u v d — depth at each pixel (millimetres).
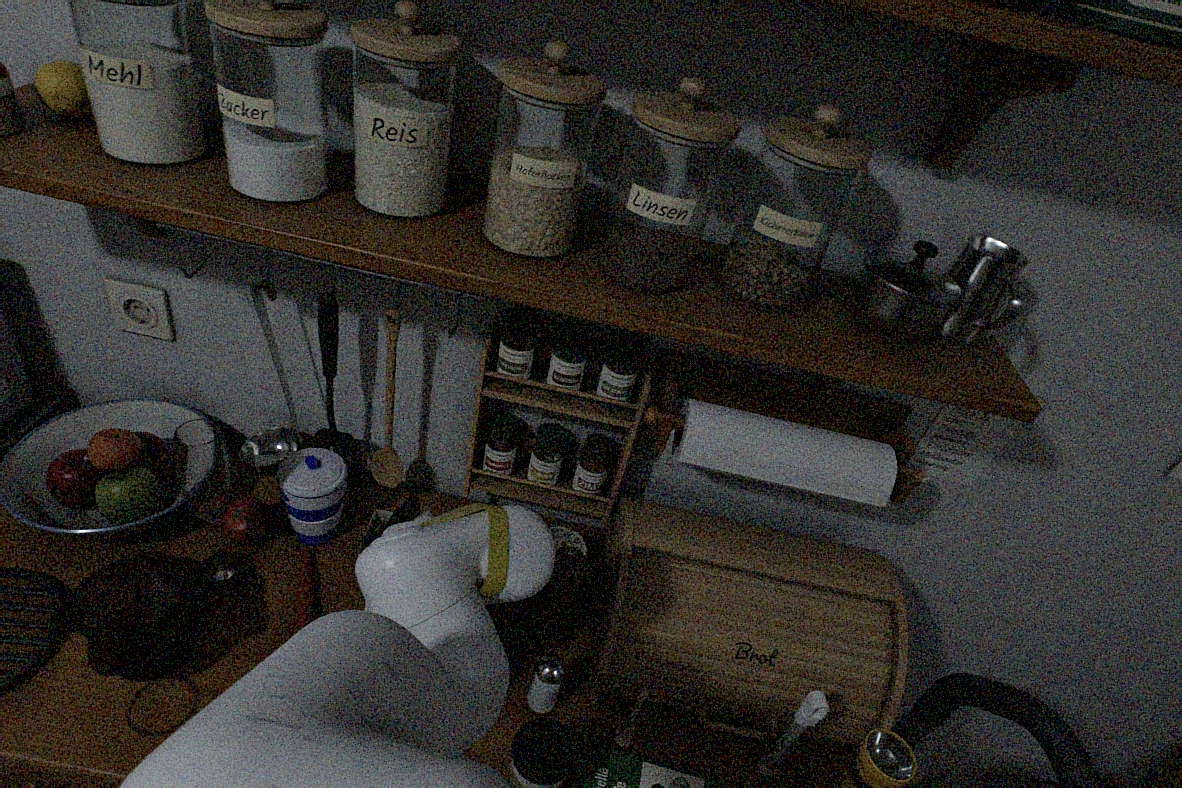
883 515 1020
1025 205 736
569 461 1024
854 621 849
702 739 854
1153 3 491
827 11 651
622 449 950
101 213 864
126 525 835
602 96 603
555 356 860
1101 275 772
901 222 761
